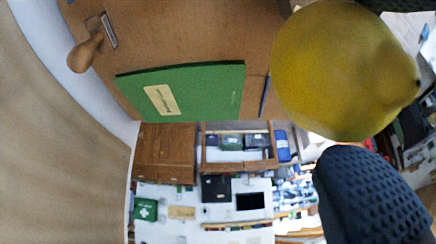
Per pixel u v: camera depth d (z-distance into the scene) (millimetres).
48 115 97
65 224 88
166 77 202
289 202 4847
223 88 228
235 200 1914
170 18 137
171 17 136
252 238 1613
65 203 103
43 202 68
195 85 220
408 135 1234
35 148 74
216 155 2252
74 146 142
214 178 1884
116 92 242
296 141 2219
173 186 1803
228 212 1824
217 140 2006
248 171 1749
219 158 2229
